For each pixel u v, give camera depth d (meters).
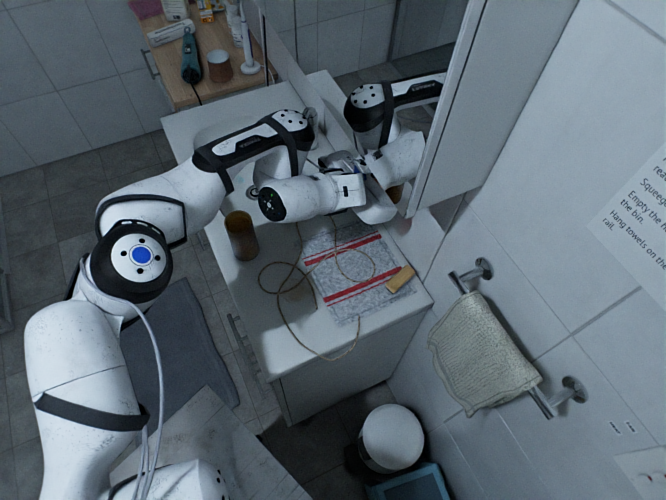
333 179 0.867
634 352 0.585
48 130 2.266
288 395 1.221
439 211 0.917
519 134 0.630
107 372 0.540
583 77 0.506
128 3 1.798
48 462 0.506
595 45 0.479
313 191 0.827
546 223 0.647
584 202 0.570
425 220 0.989
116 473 0.863
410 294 1.101
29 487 1.614
